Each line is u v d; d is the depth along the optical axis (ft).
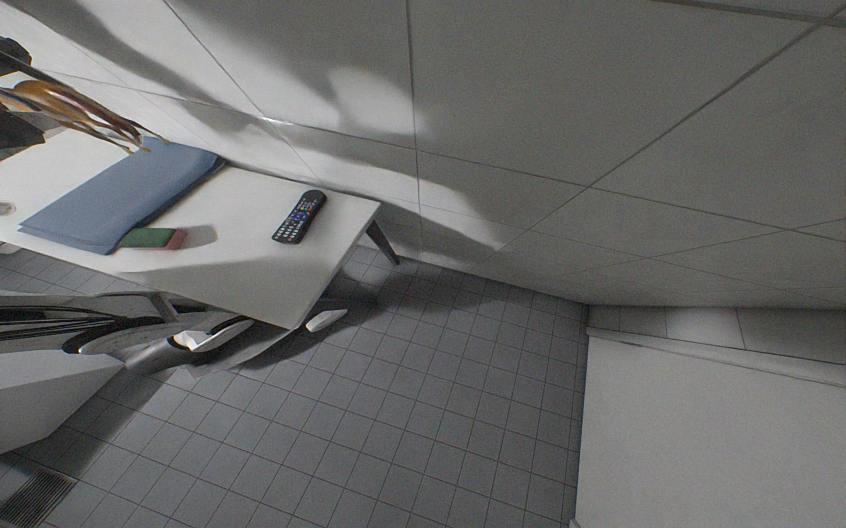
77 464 2.714
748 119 0.616
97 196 1.654
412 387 3.232
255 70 0.911
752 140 0.664
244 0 0.668
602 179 0.976
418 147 1.099
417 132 1.002
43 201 1.687
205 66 0.962
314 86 0.909
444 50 0.653
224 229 1.632
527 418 3.109
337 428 2.976
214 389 3.127
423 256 3.706
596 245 1.608
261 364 3.295
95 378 2.971
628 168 0.883
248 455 2.813
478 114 0.829
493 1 0.525
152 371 2.390
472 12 0.555
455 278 4.067
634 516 2.137
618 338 3.078
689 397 2.129
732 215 0.975
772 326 1.813
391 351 3.447
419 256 3.799
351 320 3.644
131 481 2.663
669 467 2.051
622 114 0.692
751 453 1.658
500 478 2.803
